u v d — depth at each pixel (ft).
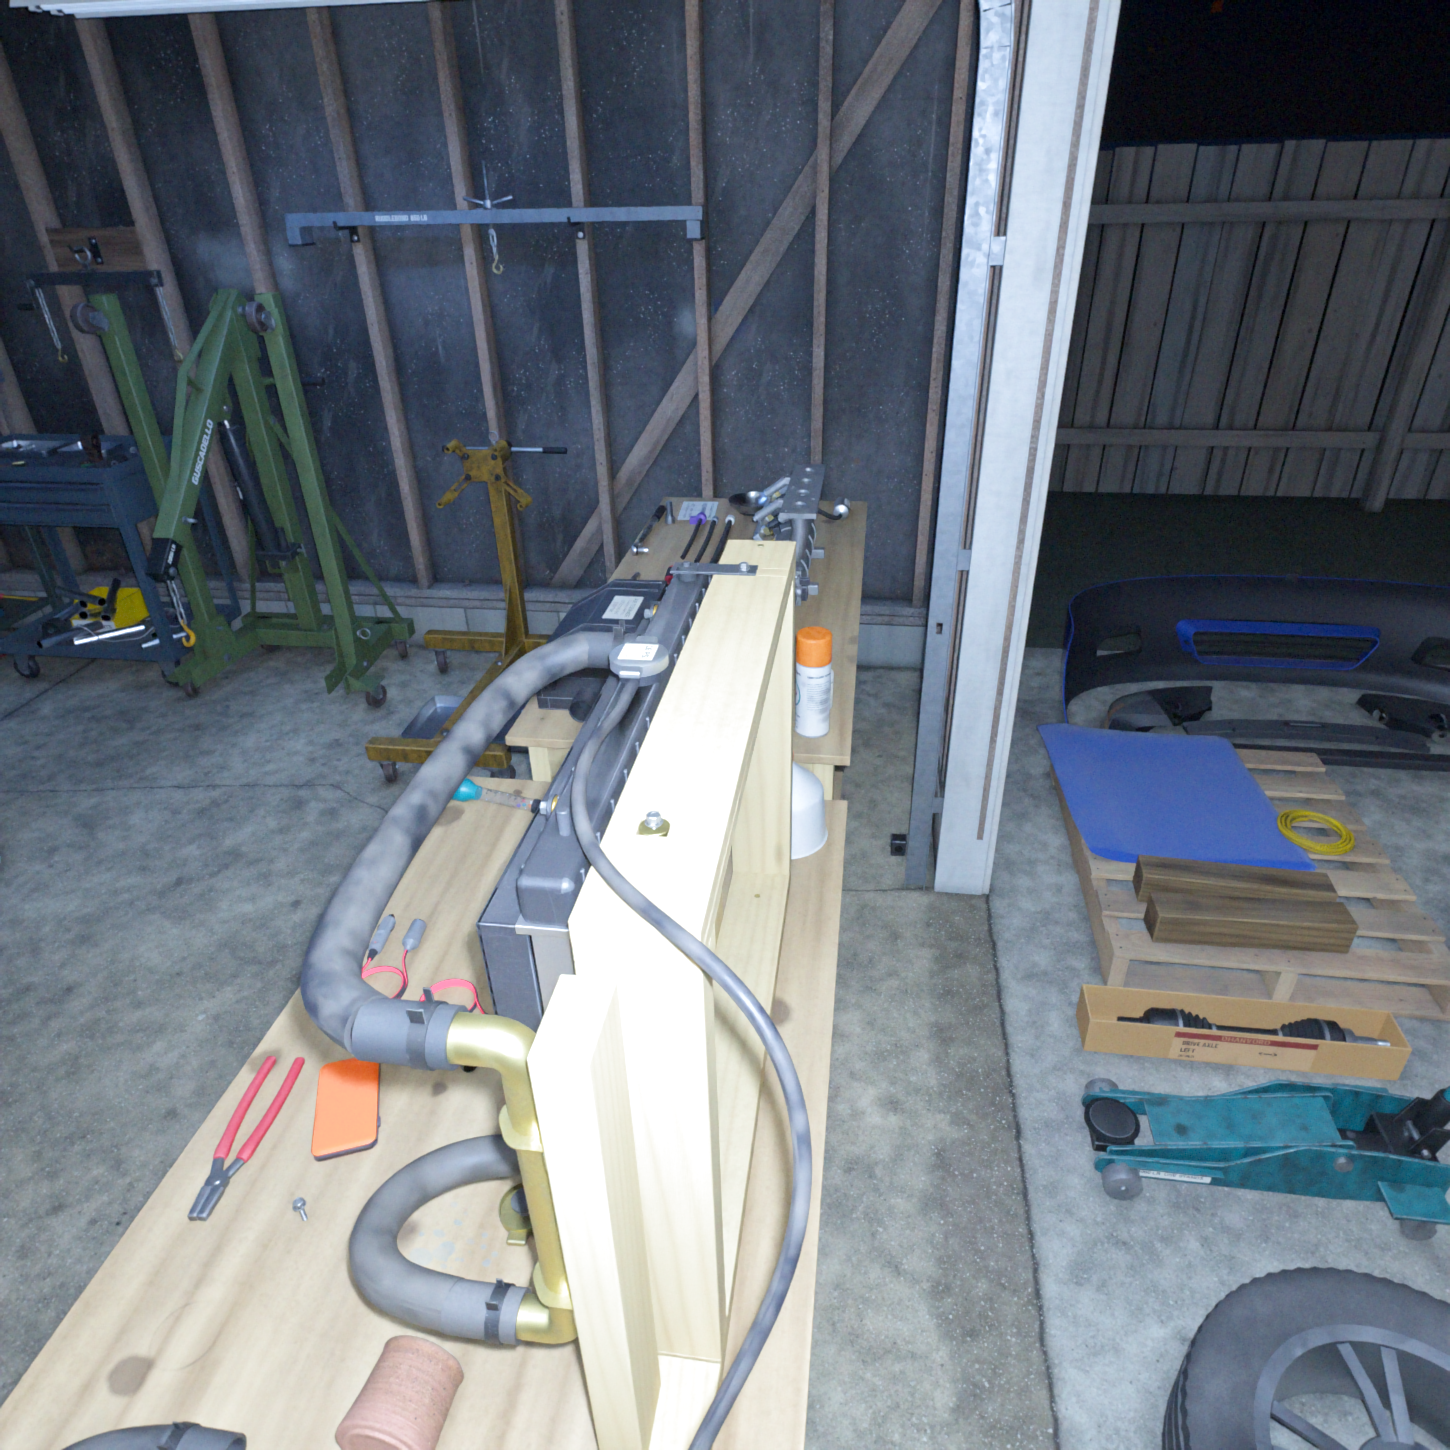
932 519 12.015
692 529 9.270
